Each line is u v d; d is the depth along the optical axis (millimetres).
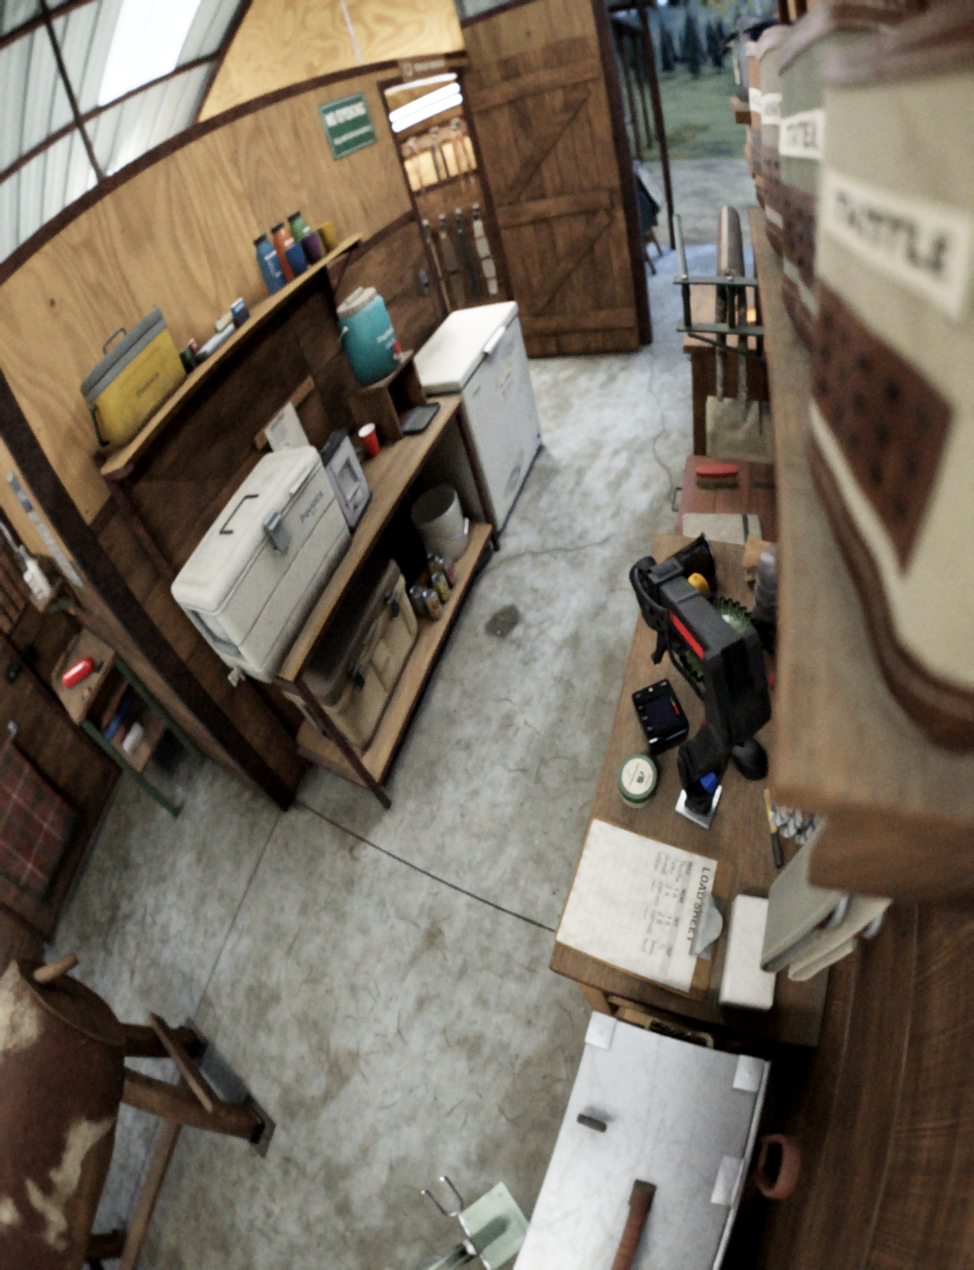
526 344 4050
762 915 739
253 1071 1557
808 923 403
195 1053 1617
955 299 93
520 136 2843
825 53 115
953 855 179
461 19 2456
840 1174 372
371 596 2041
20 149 1455
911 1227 189
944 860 185
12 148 1352
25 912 1954
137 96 2341
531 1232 484
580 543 2657
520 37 2417
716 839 891
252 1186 1273
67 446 1097
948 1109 219
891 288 129
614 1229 461
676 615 719
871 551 187
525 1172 1207
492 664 2379
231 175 1426
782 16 441
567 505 2863
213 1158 1344
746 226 5290
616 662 2180
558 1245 465
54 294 916
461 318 2770
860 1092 412
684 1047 577
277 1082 1521
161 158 1119
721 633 629
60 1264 502
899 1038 362
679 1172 481
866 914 348
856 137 120
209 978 1832
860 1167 332
